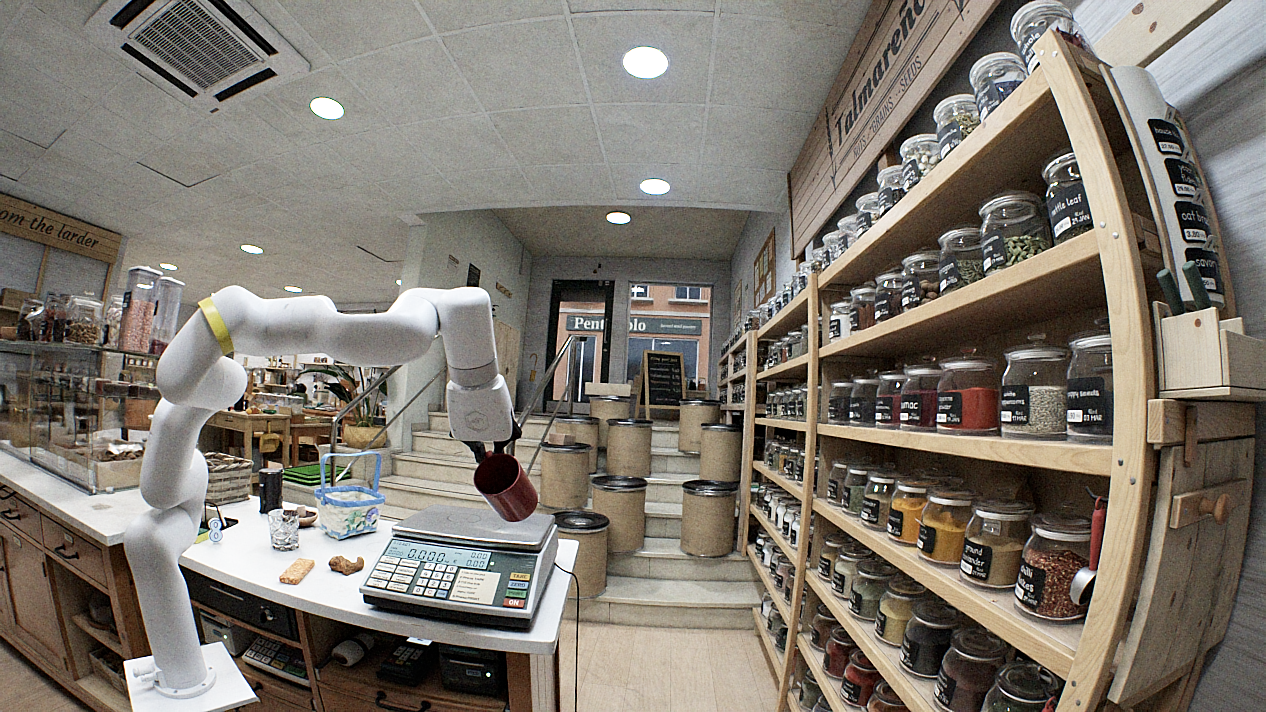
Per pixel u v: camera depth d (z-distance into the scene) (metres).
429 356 3.709
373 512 0.991
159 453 0.368
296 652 0.681
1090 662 0.248
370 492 1.075
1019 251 0.513
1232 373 0.166
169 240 2.950
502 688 0.717
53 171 1.124
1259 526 0.195
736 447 2.963
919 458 1.186
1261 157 0.174
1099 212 0.301
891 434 0.864
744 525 2.401
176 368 0.348
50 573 0.419
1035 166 0.554
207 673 0.379
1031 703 0.446
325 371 2.758
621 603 2.140
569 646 1.856
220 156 1.857
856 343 1.082
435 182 2.718
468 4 1.236
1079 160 0.315
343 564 0.731
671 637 2.012
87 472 0.609
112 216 2.060
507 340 4.429
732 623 2.106
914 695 0.595
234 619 0.589
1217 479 0.217
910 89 1.011
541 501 2.707
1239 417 0.220
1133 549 0.242
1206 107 0.235
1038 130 0.462
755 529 2.706
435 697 0.637
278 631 0.603
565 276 6.409
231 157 1.910
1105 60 0.339
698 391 5.860
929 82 0.904
